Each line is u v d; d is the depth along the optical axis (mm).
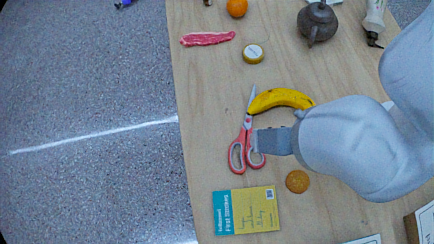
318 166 281
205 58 727
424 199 538
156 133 1601
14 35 2111
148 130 1612
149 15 1965
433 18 172
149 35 1888
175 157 1537
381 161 230
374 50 703
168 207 1435
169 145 1567
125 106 1685
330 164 251
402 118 455
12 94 1825
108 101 1710
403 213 535
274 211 564
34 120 1710
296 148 311
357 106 237
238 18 773
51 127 1675
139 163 1539
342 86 667
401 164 239
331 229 543
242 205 574
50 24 2070
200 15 788
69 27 2017
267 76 693
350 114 236
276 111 655
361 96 246
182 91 695
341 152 233
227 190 588
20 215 1451
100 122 1657
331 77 679
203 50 738
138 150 1569
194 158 627
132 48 1856
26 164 1587
